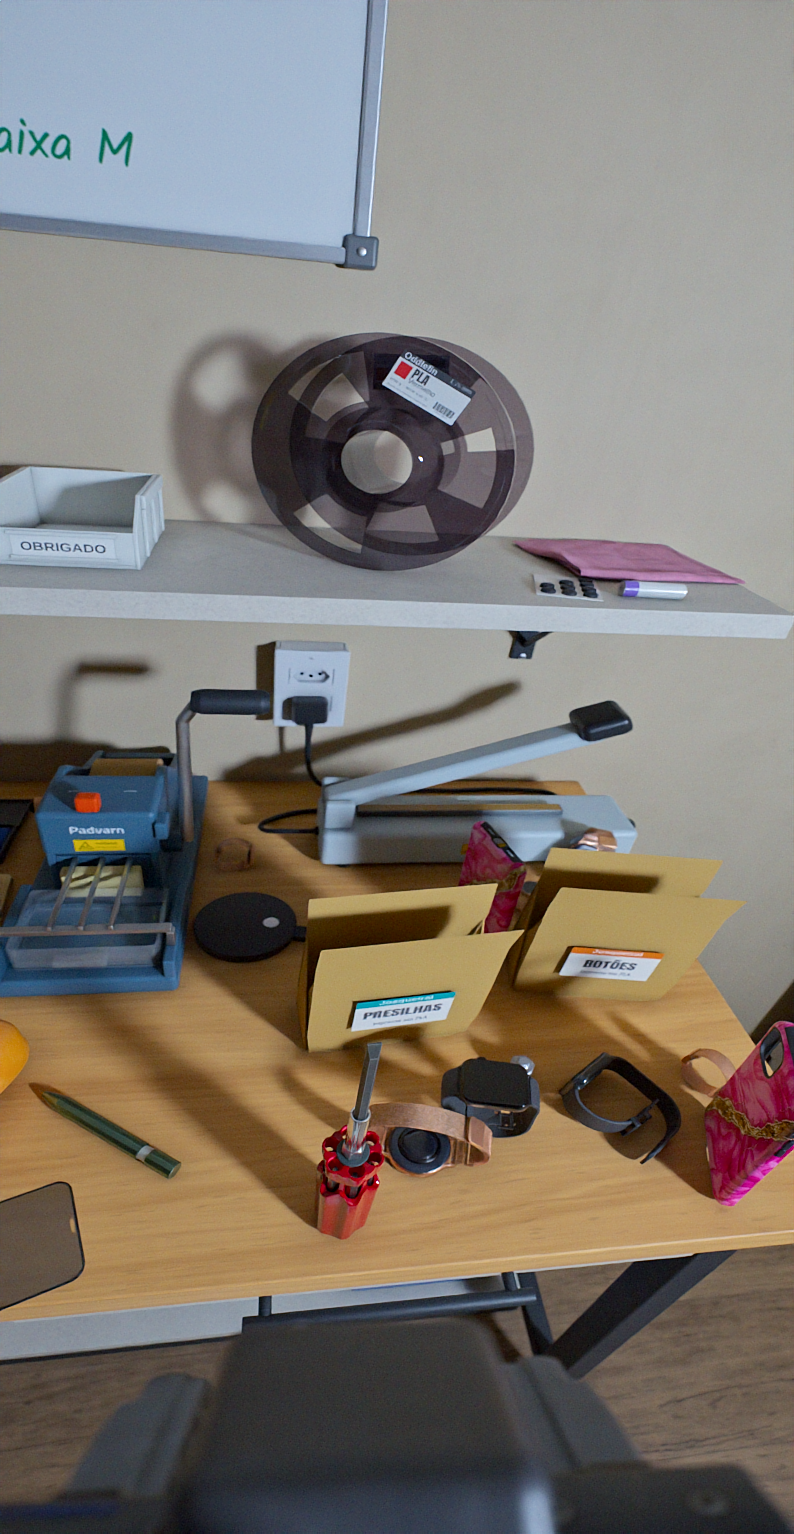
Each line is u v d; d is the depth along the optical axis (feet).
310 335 2.037
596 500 2.433
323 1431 0.232
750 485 2.456
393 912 1.735
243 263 1.915
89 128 1.697
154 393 2.089
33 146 1.707
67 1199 1.553
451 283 1.992
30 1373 3.251
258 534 2.233
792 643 2.899
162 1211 1.548
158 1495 0.301
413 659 2.760
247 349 2.043
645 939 1.908
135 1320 3.098
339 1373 0.268
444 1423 0.235
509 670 2.839
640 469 2.381
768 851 3.732
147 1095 1.777
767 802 3.490
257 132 1.732
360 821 2.558
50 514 2.099
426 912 1.762
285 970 2.157
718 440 2.346
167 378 2.068
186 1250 1.486
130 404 2.101
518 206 1.898
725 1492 0.294
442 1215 1.583
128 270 1.899
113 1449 0.365
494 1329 3.527
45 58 1.616
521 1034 2.018
